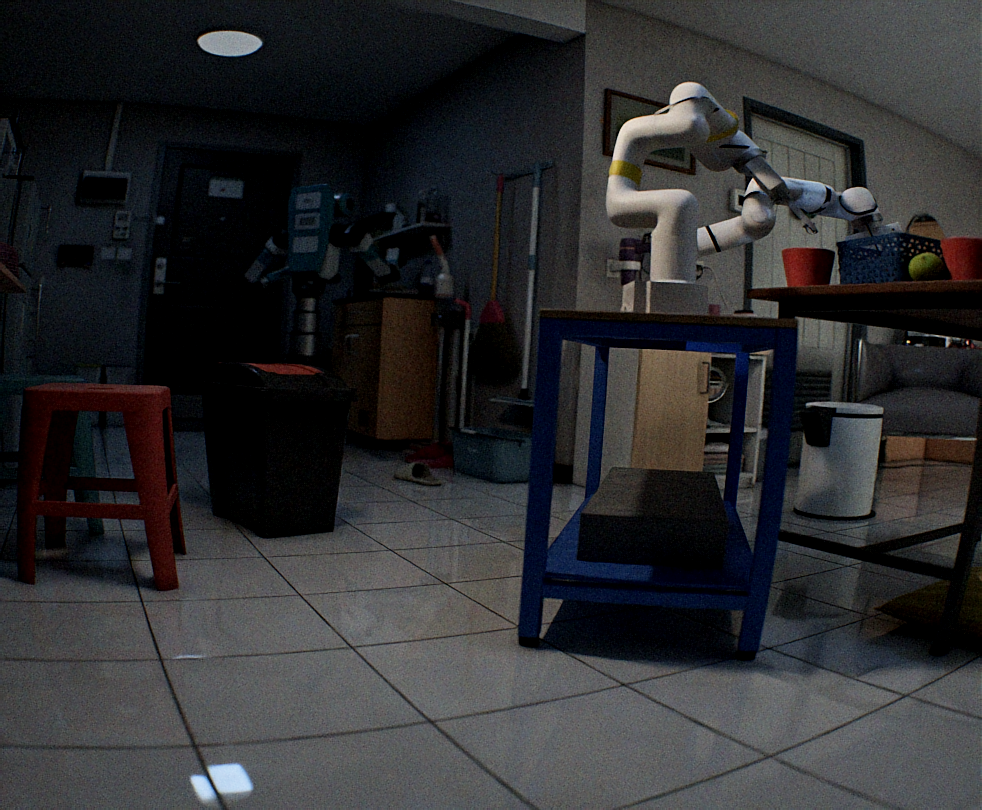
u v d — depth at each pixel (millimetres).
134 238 4473
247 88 4220
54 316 4284
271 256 3680
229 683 1004
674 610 1455
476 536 2064
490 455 2984
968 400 2767
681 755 841
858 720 898
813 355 3773
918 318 1674
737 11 2897
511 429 3385
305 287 3524
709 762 816
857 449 2341
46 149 4133
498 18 2818
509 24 2878
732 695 1029
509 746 873
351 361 4174
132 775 689
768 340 1147
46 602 1231
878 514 2450
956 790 642
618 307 3080
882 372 3016
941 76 3196
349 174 5075
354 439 4257
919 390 2935
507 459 2961
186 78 3969
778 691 1033
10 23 2811
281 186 4875
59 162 4187
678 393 2770
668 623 1375
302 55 3701
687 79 3181
